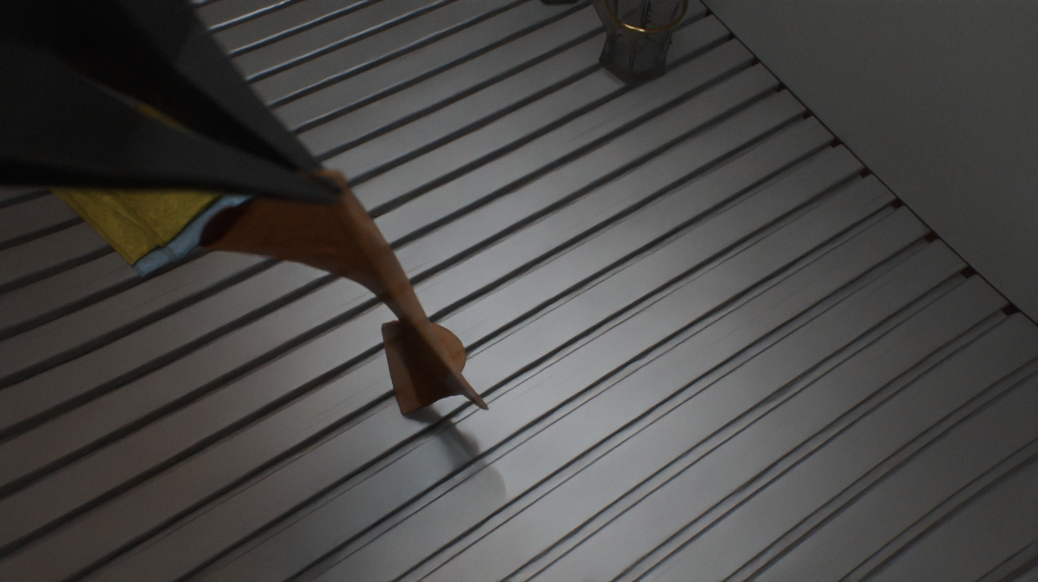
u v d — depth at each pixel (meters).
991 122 0.450
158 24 0.147
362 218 0.210
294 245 0.230
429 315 0.498
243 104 0.168
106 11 0.142
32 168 0.166
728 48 0.628
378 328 0.493
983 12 0.422
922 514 0.438
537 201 0.547
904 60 0.483
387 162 0.564
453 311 0.513
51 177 0.167
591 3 0.666
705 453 0.465
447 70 0.614
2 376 0.476
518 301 0.504
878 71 0.507
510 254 0.524
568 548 0.436
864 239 0.533
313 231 0.222
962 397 0.475
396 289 0.236
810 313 0.516
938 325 0.500
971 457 0.456
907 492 0.444
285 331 0.491
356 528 0.430
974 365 0.486
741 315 0.501
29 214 0.535
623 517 0.434
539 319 0.498
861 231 0.538
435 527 0.430
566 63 0.618
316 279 0.512
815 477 0.447
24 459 0.451
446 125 0.583
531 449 0.453
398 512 0.445
